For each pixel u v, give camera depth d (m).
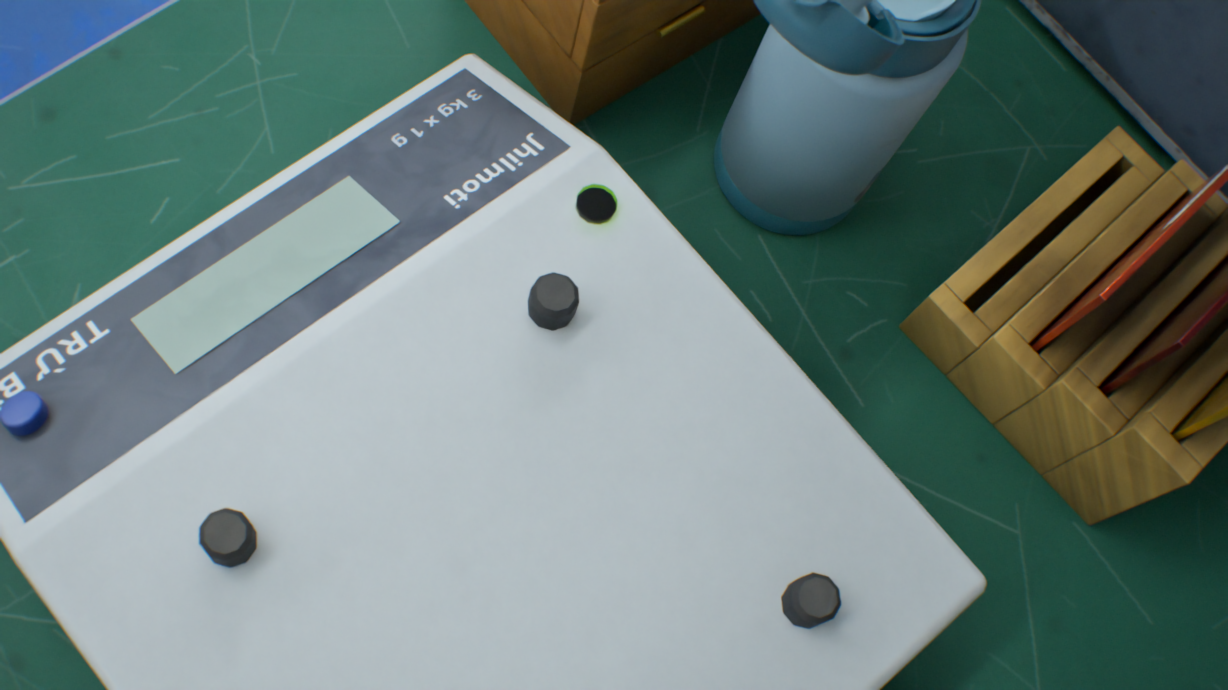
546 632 0.446
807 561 0.467
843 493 0.477
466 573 0.449
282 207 0.512
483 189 0.504
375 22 0.600
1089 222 0.573
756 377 0.487
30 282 0.538
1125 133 0.591
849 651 0.458
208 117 0.573
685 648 0.451
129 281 0.499
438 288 0.481
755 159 0.549
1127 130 0.638
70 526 0.435
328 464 0.455
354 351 0.469
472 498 0.458
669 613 0.454
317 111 0.581
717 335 0.490
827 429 0.484
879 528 0.474
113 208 0.553
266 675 0.429
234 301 0.485
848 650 0.458
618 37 0.543
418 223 0.497
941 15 0.452
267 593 0.437
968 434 0.573
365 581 0.443
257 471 0.450
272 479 0.450
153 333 0.480
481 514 0.456
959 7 0.455
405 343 0.473
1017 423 0.559
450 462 0.461
